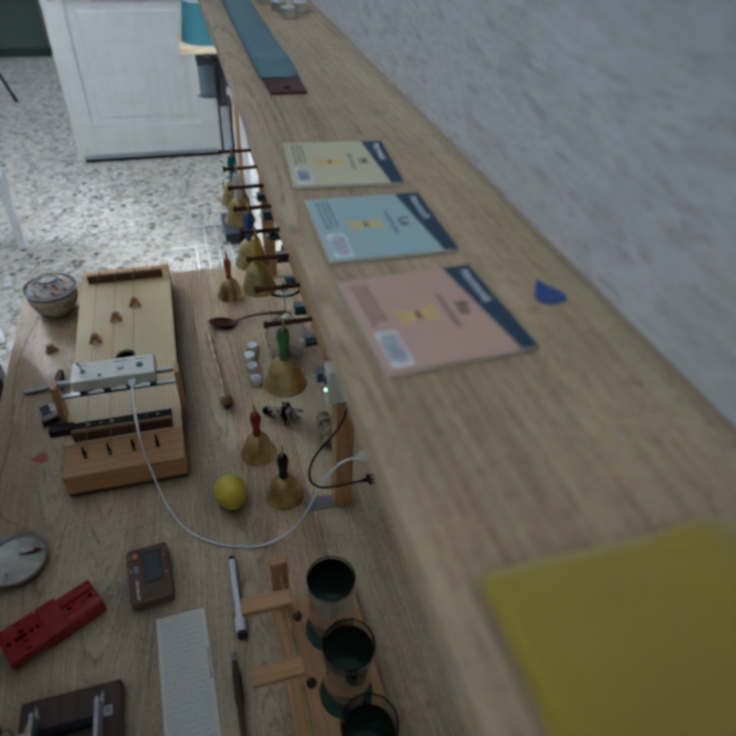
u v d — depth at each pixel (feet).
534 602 0.828
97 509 3.493
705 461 1.060
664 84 1.173
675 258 1.211
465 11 1.895
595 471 1.031
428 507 0.959
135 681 2.805
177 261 10.170
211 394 4.243
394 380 1.179
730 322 1.106
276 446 3.914
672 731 0.718
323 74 2.648
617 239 1.369
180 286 5.214
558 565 0.873
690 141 1.134
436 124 2.231
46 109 15.128
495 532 0.930
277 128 2.144
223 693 2.784
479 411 1.126
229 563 3.247
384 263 1.501
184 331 4.755
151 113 12.641
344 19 3.157
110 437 3.661
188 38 7.971
